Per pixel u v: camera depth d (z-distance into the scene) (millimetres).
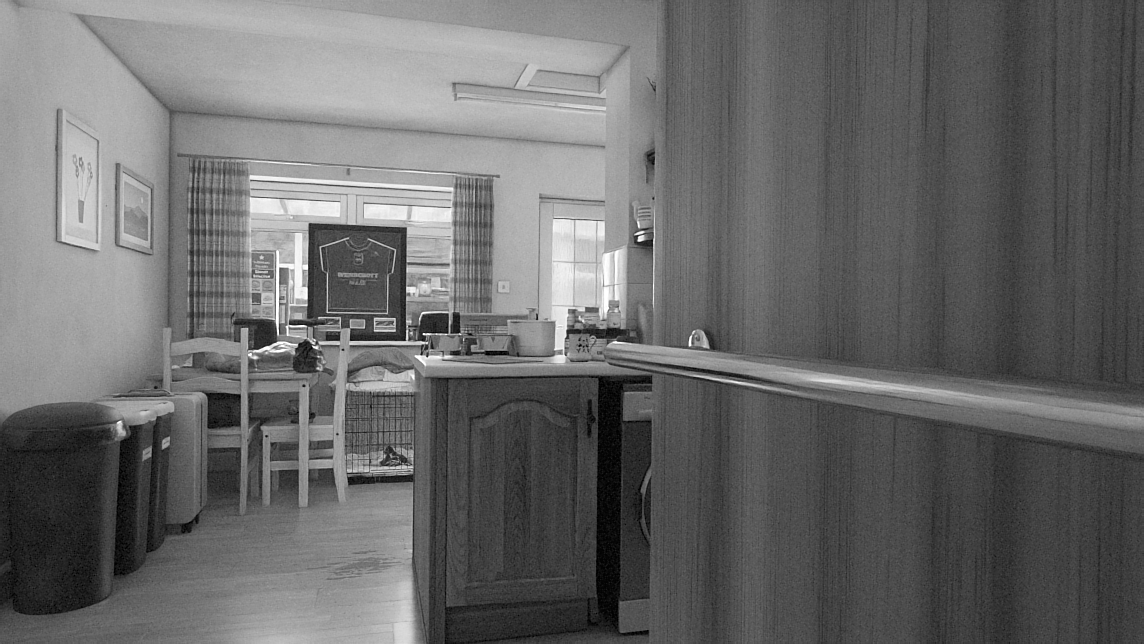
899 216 288
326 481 4623
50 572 2485
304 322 4986
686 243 487
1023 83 233
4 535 2619
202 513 3823
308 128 5026
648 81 3027
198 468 3504
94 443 2533
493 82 4151
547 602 2373
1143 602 195
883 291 297
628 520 2358
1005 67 240
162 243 4647
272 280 5050
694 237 474
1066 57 219
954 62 261
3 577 2583
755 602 394
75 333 3318
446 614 2284
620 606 2355
